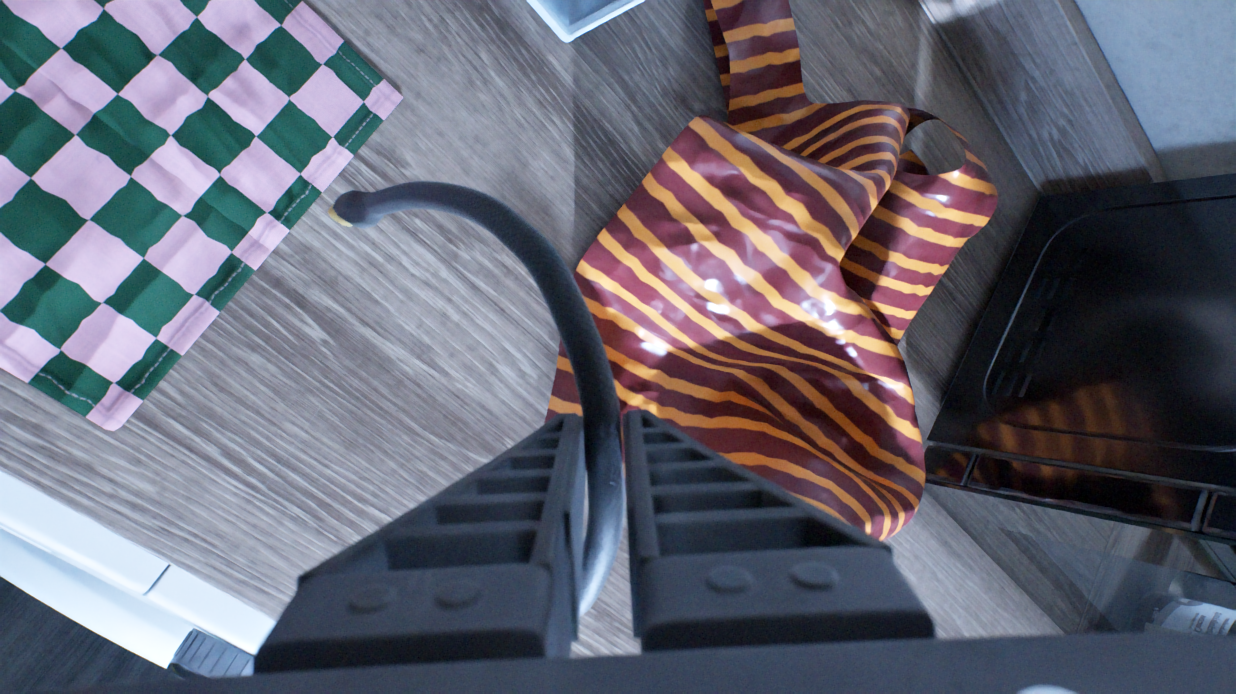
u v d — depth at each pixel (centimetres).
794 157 44.4
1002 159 71.7
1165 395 53.8
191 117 37.7
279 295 39.9
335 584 8.8
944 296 67.7
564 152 48.3
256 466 39.4
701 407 52.9
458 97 44.7
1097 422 55.8
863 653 6.9
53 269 35.0
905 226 56.7
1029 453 57.7
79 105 35.4
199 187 37.9
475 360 45.4
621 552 50.8
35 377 34.7
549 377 47.9
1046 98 66.7
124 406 36.4
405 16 43.1
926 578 66.8
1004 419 60.7
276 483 39.9
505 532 10.1
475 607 8.2
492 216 17.1
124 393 36.4
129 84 36.4
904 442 52.1
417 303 43.6
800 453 48.7
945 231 57.5
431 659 7.9
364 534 42.2
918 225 56.7
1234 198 59.4
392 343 42.9
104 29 35.9
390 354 42.8
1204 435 50.6
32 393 34.7
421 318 43.7
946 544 68.2
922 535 66.5
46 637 111.1
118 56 36.2
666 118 52.2
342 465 41.6
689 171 44.9
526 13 46.8
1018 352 63.6
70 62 35.2
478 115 45.3
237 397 38.9
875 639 7.9
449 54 44.4
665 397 52.2
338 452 41.5
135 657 116.6
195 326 37.9
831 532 9.7
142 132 36.6
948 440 63.0
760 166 43.6
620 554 50.8
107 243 36.0
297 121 40.2
